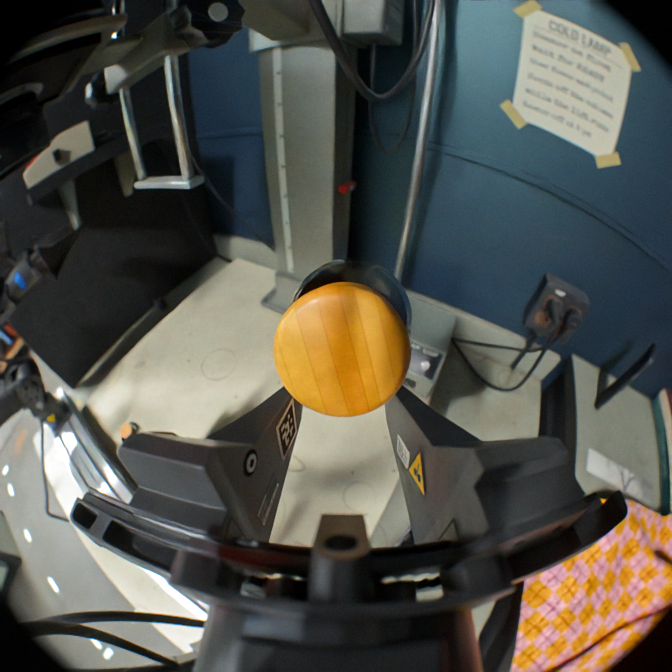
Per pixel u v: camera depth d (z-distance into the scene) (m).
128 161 0.343
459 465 0.053
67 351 0.407
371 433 0.404
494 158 0.299
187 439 0.057
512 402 0.471
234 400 0.432
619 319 0.319
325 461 0.373
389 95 0.153
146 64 0.083
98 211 0.375
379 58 0.256
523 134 0.247
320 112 0.261
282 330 0.088
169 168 0.487
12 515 0.496
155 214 0.518
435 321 0.447
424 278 0.524
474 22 0.148
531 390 0.487
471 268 0.454
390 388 0.089
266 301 0.574
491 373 0.518
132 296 0.551
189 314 0.564
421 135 0.265
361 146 0.390
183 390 0.438
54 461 0.292
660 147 0.102
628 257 0.250
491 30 0.147
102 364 0.497
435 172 0.366
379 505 0.329
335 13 0.143
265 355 0.497
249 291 0.616
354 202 0.480
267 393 0.445
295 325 0.086
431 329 0.435
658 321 0.254
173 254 0.625
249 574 0.056
